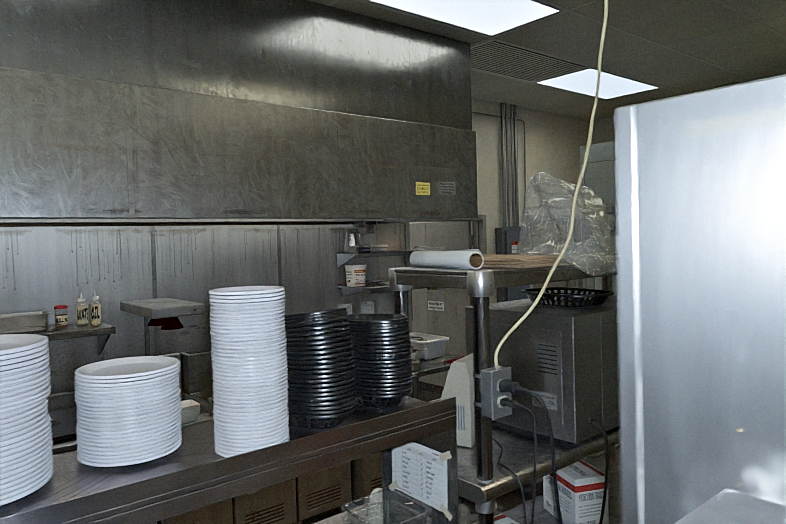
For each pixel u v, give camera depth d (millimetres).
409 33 3846
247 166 3118
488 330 1461
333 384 1228
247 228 4391
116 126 2712
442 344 4884
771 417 320
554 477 1376
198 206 2954
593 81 5363
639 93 5871
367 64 3634
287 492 3619
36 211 2514
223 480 1021
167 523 3164
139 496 934
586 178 4122
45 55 2549
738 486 334
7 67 2463
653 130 363
